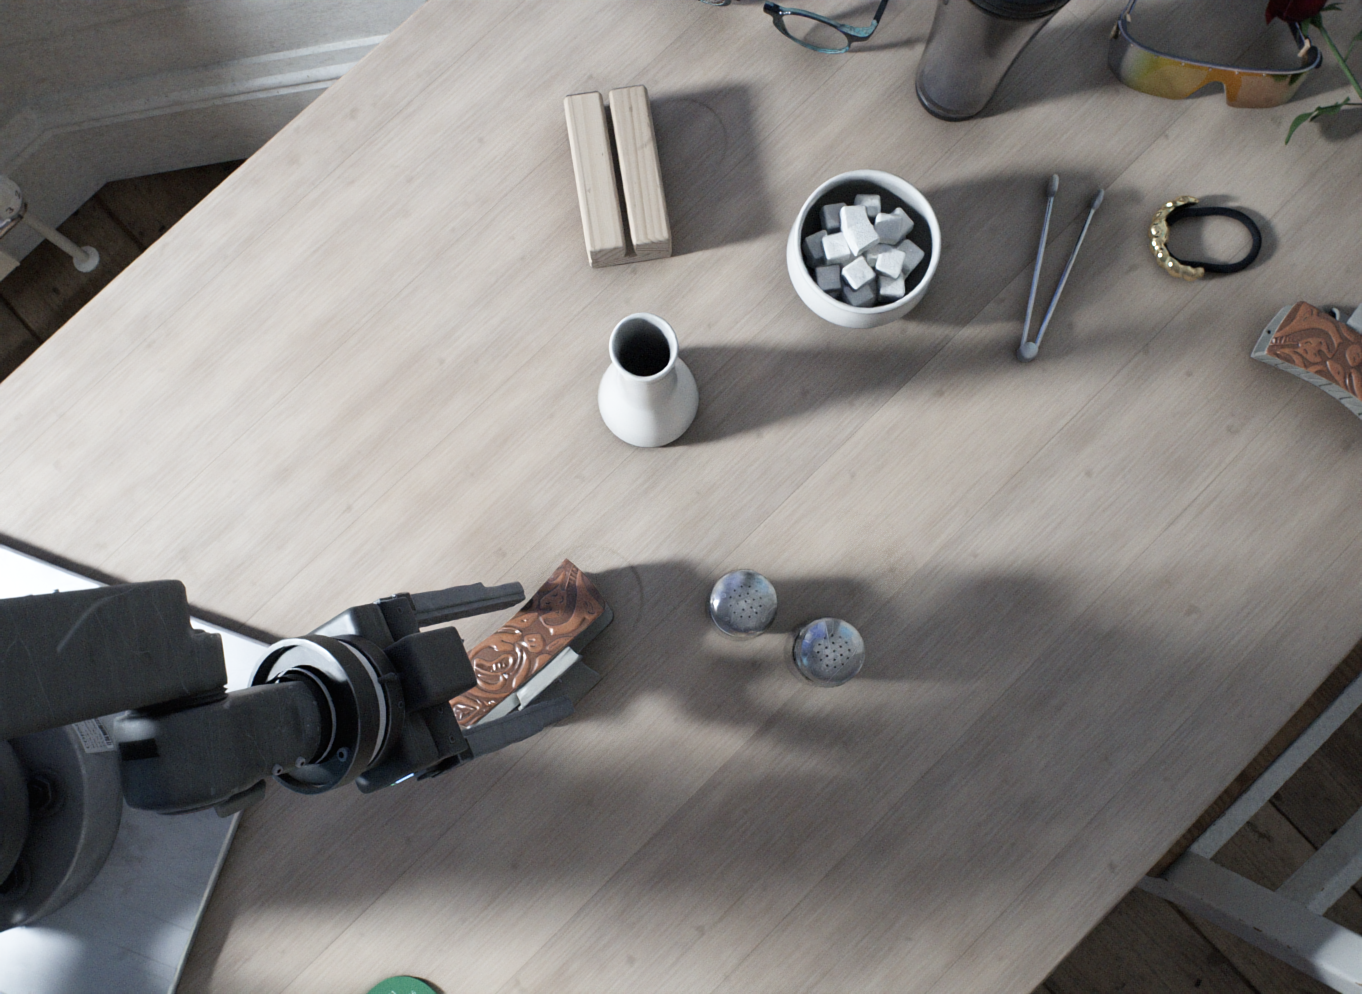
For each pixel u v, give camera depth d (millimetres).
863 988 704
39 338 1527
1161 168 768
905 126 771
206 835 701
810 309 755
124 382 746
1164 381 751
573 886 710
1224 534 739
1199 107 774
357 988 702
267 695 499
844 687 725
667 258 759
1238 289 759
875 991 703
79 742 667
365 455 742
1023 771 720
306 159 766
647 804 716
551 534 736
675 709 723
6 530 734
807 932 707
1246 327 756
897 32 779
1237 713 725
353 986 702
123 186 1544
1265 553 737
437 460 742
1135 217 764
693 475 741
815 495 740
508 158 766
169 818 702
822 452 744
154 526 735
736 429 745
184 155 1510
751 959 705
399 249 758
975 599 733
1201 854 1024
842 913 709
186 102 1386
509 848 712
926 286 709
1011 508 740
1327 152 771
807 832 715
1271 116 774
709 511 739
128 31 1260
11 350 1516
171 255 757
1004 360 752
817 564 735
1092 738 723
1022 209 764
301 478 740
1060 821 716
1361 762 1461
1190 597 734
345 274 756
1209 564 736
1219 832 1026
